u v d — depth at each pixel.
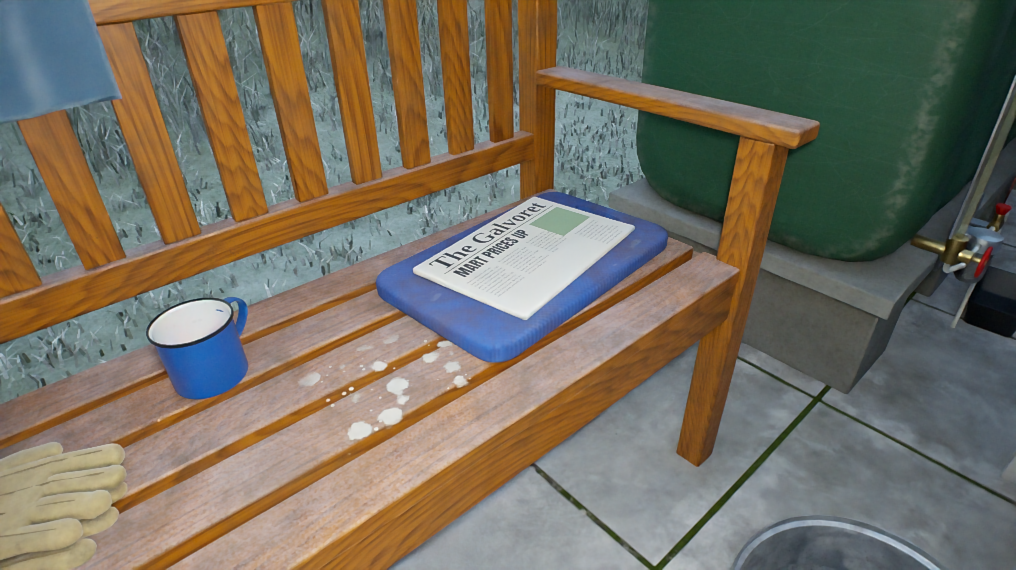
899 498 0.976
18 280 0.614
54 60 0.552
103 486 0.495
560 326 0.718
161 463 0.538
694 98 0.806
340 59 0.761
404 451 0.548
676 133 1.196
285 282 1.610
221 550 0.461
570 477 1.037
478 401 0.604
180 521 0.484
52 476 0.496
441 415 0.588
